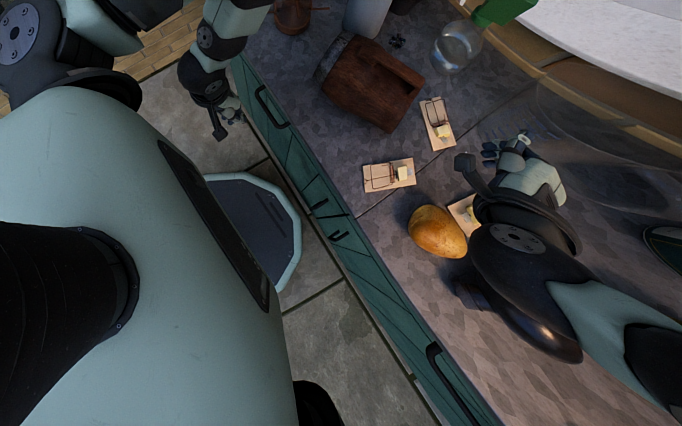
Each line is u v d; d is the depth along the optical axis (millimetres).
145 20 325
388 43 682
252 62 732
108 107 247
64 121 229
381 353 1026
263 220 1130
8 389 84
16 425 93
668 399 228
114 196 202
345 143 613
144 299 165
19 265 100
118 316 155
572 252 313
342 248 956
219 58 492
